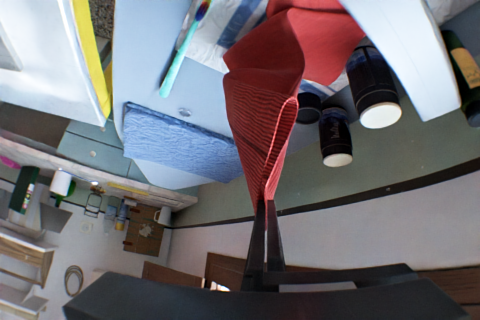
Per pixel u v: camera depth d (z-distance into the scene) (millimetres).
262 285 57
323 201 394
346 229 329
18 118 1178
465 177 187
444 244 188
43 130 1276
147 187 1028
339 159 267
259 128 120
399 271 55
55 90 274
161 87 281
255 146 124
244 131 133
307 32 186
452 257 174
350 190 346
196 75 267
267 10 173
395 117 172
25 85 259
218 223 808
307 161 470
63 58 213
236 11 179
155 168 635
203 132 387
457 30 141
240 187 730
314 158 453
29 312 707
